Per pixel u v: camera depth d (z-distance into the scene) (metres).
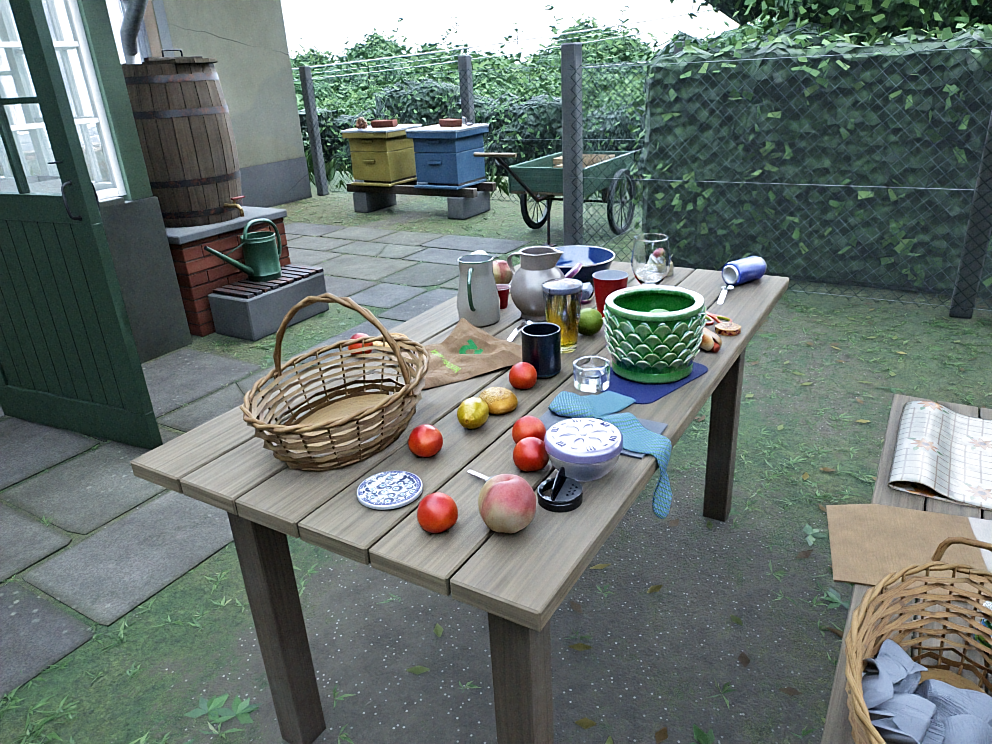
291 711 1.488
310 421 1.304
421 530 0.995
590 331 1.635
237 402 3.198
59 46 3.181
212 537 2.261
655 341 1.330
